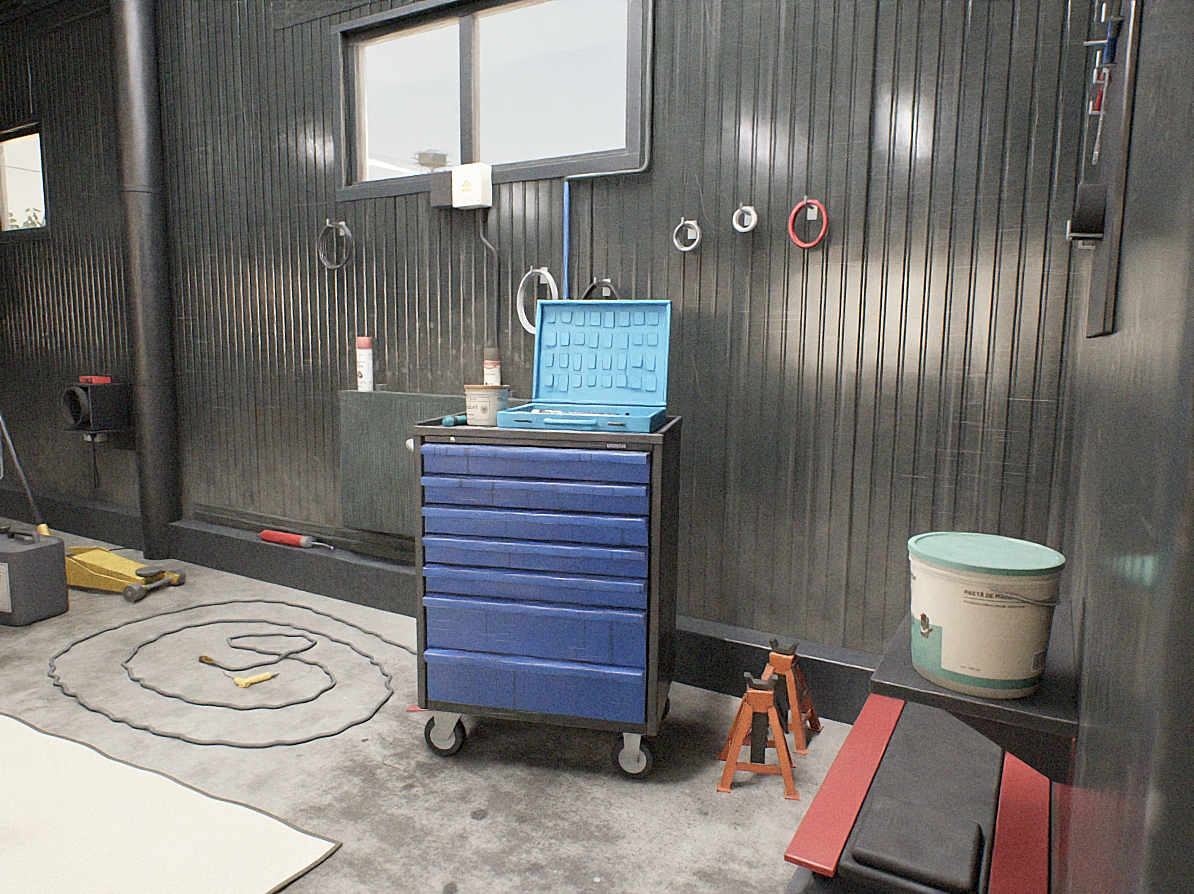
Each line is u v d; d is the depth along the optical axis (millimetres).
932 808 1568
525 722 2496
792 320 2603
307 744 2344
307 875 1770
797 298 2588
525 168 3059
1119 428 783
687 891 1733
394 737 2392
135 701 2609
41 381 5085
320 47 3551
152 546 4264
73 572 3722
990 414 2336
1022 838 1485
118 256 4510
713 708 2608
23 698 2621
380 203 3464
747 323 2681
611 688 2097
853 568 2585
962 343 2354
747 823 1982
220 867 1785
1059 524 2274
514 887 1739
